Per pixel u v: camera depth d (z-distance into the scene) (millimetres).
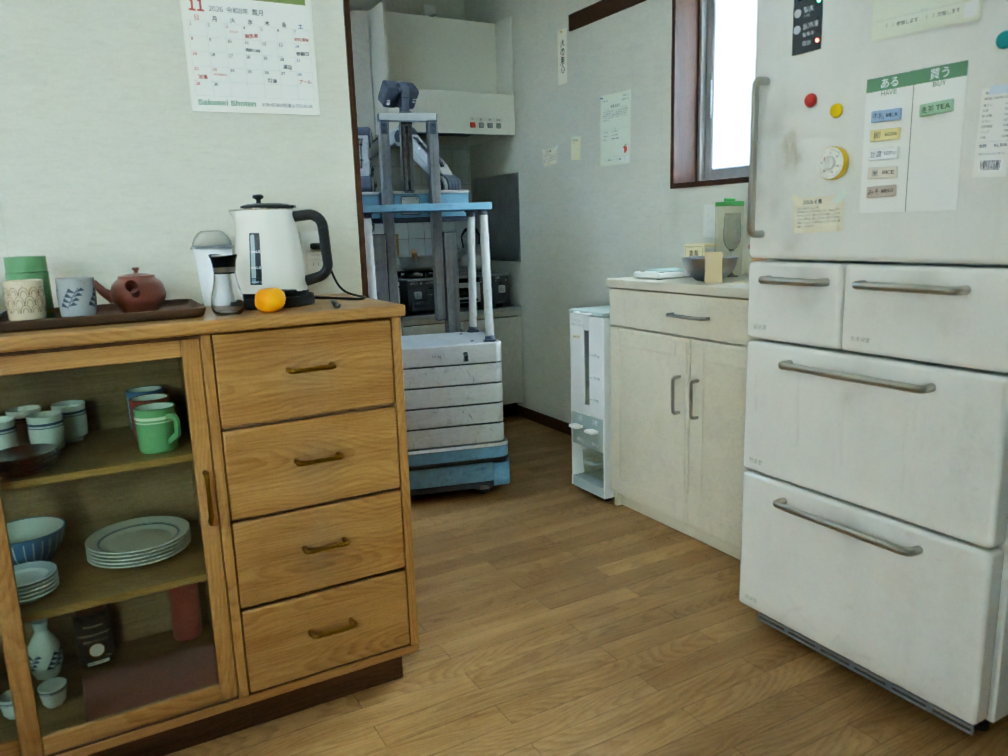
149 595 1879
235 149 1833
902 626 1619
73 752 1476
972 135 1374
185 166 1785
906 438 1558
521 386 4275
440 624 2099
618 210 3376
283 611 1640
